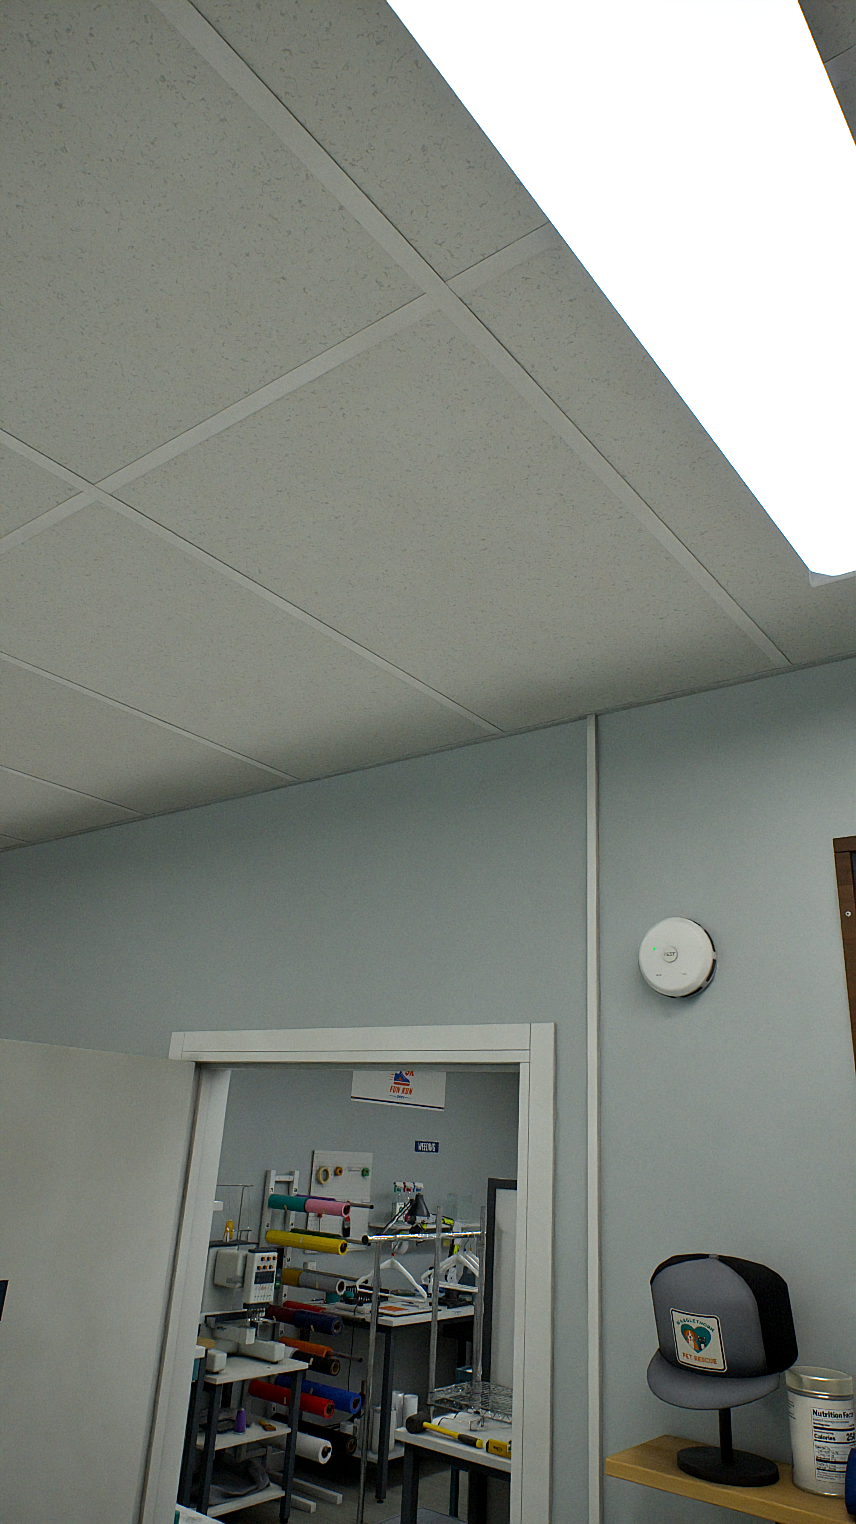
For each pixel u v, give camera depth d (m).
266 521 1.435
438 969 2.035
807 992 1.571
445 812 2.163
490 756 2.137
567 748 2.017
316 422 1.229
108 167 0.918
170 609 1.696
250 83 0.834
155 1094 2.257
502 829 2.052
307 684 1.946
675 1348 1.345
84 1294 2.040
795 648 1.694
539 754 2.057
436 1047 1.960
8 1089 2.004
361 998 2.137
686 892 1.754
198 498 1.392
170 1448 2.175
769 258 0.889
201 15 0.786
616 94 0.759
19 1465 1.879
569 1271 1.660
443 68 0.763
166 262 1.015
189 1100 2.322
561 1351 1.624
